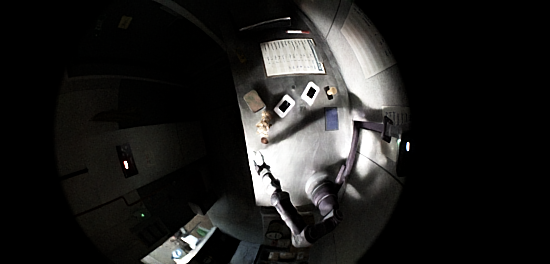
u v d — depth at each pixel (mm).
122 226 436
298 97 392
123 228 430
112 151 476
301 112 398
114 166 467
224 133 1587
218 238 2054
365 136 167
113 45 281
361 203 113
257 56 432
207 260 1177
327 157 361
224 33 472
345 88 239
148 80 1042
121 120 814
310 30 261
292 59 359
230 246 1880
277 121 453
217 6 362
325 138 359
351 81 191
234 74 501
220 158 1693
